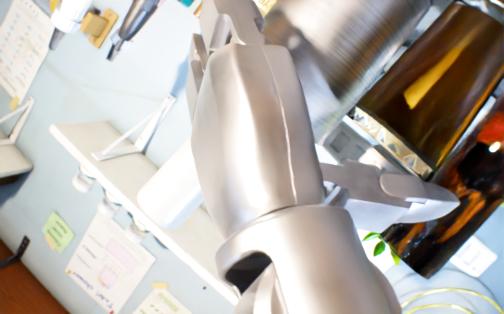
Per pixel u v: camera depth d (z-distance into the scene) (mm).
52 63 938
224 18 168
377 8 238
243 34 159
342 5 239
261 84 139
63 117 947
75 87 926
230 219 139
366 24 242
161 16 842
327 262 109
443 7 251
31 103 967
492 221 710
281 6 265
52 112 956
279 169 130
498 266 716
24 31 948
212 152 154
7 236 1064
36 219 1019
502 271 715
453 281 745
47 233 1012
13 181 988
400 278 774
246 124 131
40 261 1037
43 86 955
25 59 958
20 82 975
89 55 904
